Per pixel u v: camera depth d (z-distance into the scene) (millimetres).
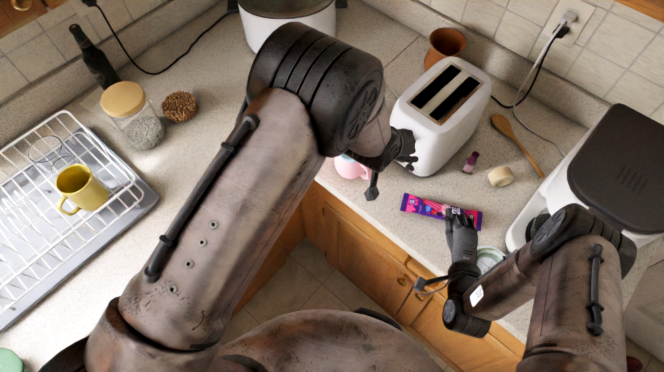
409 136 792
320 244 1808
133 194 1023
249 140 326
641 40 963
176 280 308
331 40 347
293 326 526
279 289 1890
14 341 927
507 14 1146
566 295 433
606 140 778
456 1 1228
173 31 1398
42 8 755
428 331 1514
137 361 297
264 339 516
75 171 1017
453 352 1479
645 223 696
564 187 770
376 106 445
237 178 320
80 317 952
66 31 1146
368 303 1858
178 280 307
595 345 372
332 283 1902
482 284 731
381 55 1347
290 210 360
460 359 1478
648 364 1730
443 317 810
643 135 783
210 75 1309
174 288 304
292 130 325
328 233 1541
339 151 369
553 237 539
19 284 985
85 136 1159
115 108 1031
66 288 984
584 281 444
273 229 346
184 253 312
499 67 1265
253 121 323
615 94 1090
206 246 311
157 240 1042
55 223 1061
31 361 907
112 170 1137
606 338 385
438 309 1287
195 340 313
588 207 733
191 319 309
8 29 733
